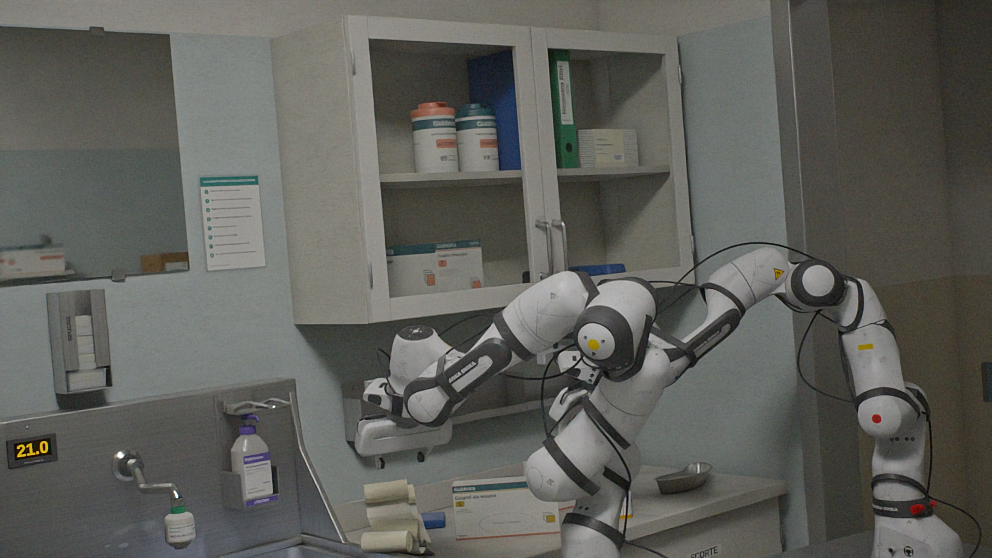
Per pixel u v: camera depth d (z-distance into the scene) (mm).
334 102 2856
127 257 2789
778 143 3313
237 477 2789
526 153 3120
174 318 2866
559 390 3615
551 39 3184
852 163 4574
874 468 2830
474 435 3416
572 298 2262
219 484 2844
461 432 3388
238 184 2974
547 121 3168
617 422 2295
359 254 2829
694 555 3132
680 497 3228
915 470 2789
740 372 3468
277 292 3038
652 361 2249
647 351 2258
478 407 3422
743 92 3385
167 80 2861
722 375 3517
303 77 2943
